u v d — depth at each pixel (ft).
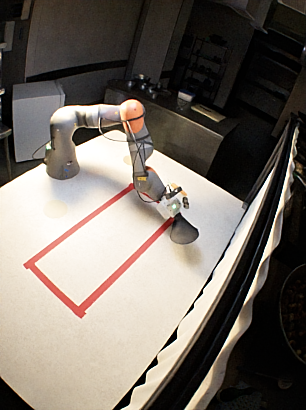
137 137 4.257
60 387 2.342
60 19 7.716
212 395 0.775
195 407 0.798
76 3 7.655
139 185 4.416
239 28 13.825
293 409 2.392
